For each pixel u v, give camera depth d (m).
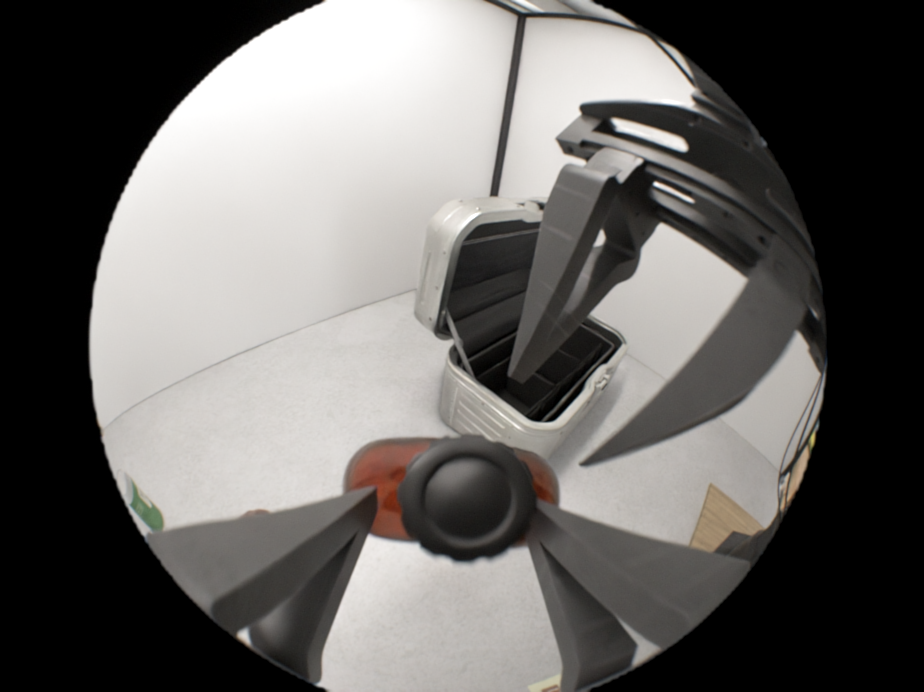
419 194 0.705
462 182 0.774
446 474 0.065
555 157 0.689
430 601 0.285
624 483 0.445
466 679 0.190
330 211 0.571
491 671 0.202
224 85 0.236
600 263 0.111
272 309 0.590
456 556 0.056
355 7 0.262
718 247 0.080
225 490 0.338
